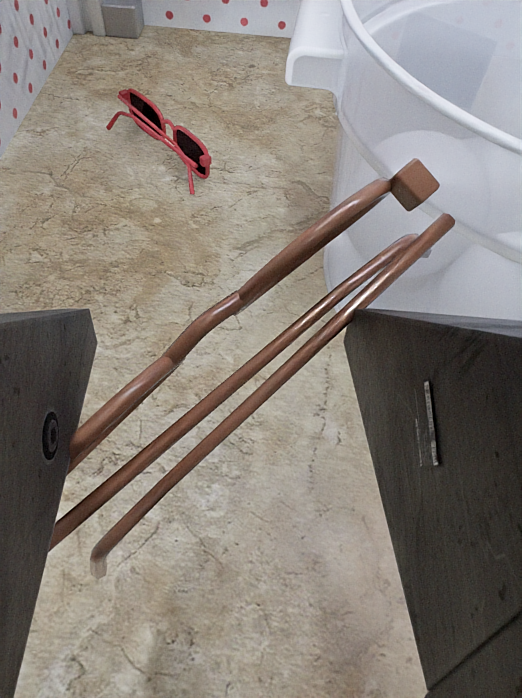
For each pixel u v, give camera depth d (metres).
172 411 0.365
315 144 0.541
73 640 0.286
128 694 0.274
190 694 0.275
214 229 0.466
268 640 0.290
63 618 0.292
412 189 0.119
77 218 0.467
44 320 0.089
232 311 0.119
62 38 0.617
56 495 0.095
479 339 0.061
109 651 0.284
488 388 0.059
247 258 0.448
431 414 0.075
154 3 0.644
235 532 0.321
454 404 0.068
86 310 0.117
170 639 0.288
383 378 0.098
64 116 0.551
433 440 0.074
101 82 0.589
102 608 0.295
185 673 0.280
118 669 0.280
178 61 0.620
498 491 0.057
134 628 0.290
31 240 0.450
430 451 0.075
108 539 0.118
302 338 0.404
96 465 0.342
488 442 0.059
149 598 0.299
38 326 0.086
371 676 0.282
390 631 0.295
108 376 0.379
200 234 0.462
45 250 0.445
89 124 0.545
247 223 0.472
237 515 0.327
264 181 0.505
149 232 0.461
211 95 0.583
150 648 0.285
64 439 0.100
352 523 0.327
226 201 0.487
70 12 0.624
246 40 0.653
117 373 0.380
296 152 0.532
